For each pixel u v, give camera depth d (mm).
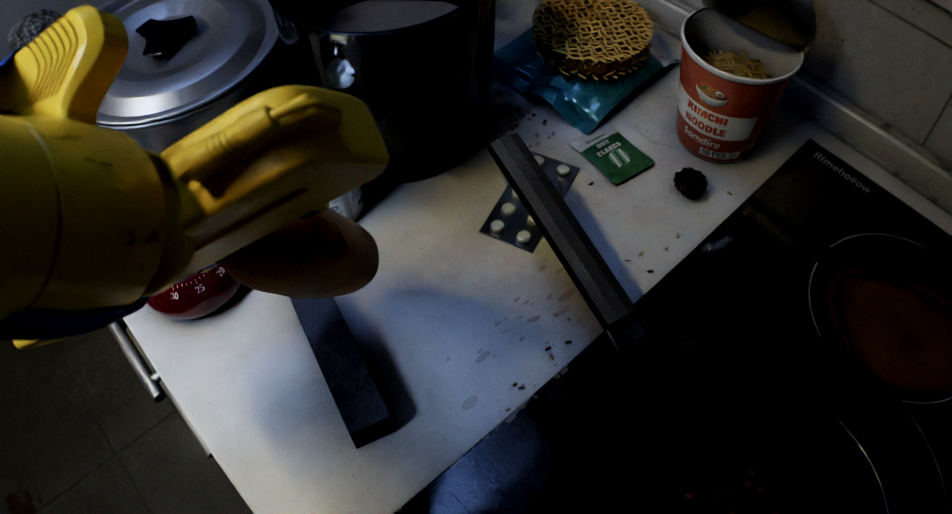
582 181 581
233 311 517
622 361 433
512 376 480
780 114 624
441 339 499
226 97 502
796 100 622
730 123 542
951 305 491
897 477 400
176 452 1344
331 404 472
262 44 543
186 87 504
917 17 492
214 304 500
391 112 508
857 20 536
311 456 450
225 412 469
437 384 479
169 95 501
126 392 1424
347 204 539
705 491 417
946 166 538
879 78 550
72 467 1322
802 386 450
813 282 510
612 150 595
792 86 617
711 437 438
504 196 573
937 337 475
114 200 227
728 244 533
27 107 247
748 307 499
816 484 415
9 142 193
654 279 523
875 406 415
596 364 478
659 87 647
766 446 432
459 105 532
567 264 465
